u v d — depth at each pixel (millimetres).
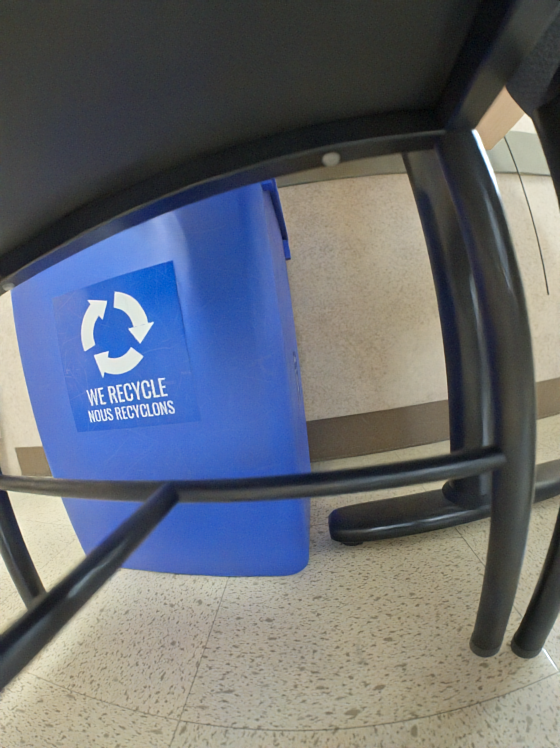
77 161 123
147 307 307
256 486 172
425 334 636
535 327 593
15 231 161
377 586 283
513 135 525
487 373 305
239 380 303
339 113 130
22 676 169
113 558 115
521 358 129
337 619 250
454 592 240
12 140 90
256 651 224
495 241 125
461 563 278
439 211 301
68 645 223
